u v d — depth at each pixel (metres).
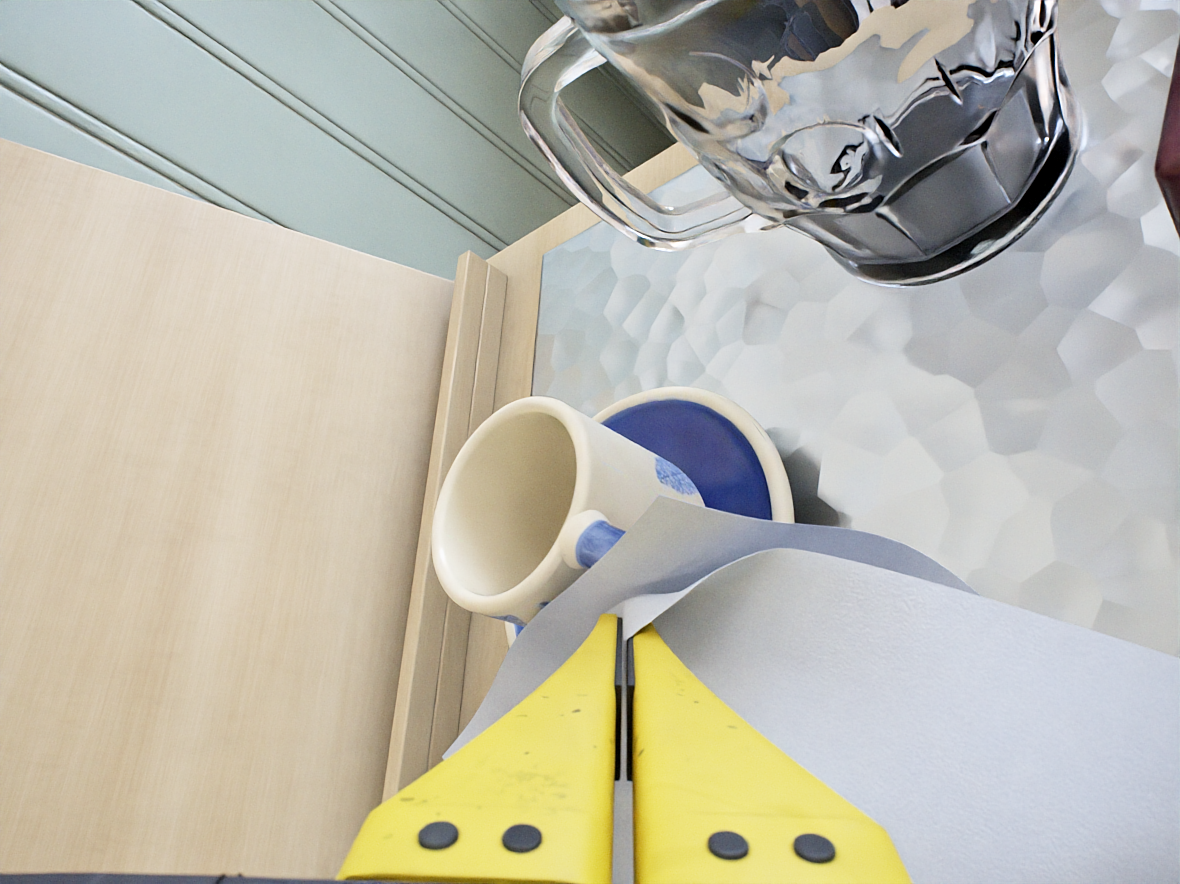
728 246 0.293
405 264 0.550
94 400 0.304
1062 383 0.198
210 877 0.074
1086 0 0.229
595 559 0.187
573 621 0.204
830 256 0.260
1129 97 0.211
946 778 0.139
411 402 0.360
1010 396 0.205
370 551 0.328
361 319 0.364
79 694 0.269
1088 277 0.202
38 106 0.400
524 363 0.354
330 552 0.321
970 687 0.142
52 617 0.273
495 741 0.112
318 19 0.548
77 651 0.273
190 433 0.314
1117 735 0.132
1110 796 0.130
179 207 0.346
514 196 0.657
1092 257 0.203
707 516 0.162
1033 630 0.141
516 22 0.722
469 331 0.359
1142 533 0.176
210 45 0.480
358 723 0.303
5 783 0.253
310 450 0.332
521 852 0.086
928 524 0.208
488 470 0.243
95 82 0.422
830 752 0.149
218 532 0.306
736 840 0.088
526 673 0.232
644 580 0.178
